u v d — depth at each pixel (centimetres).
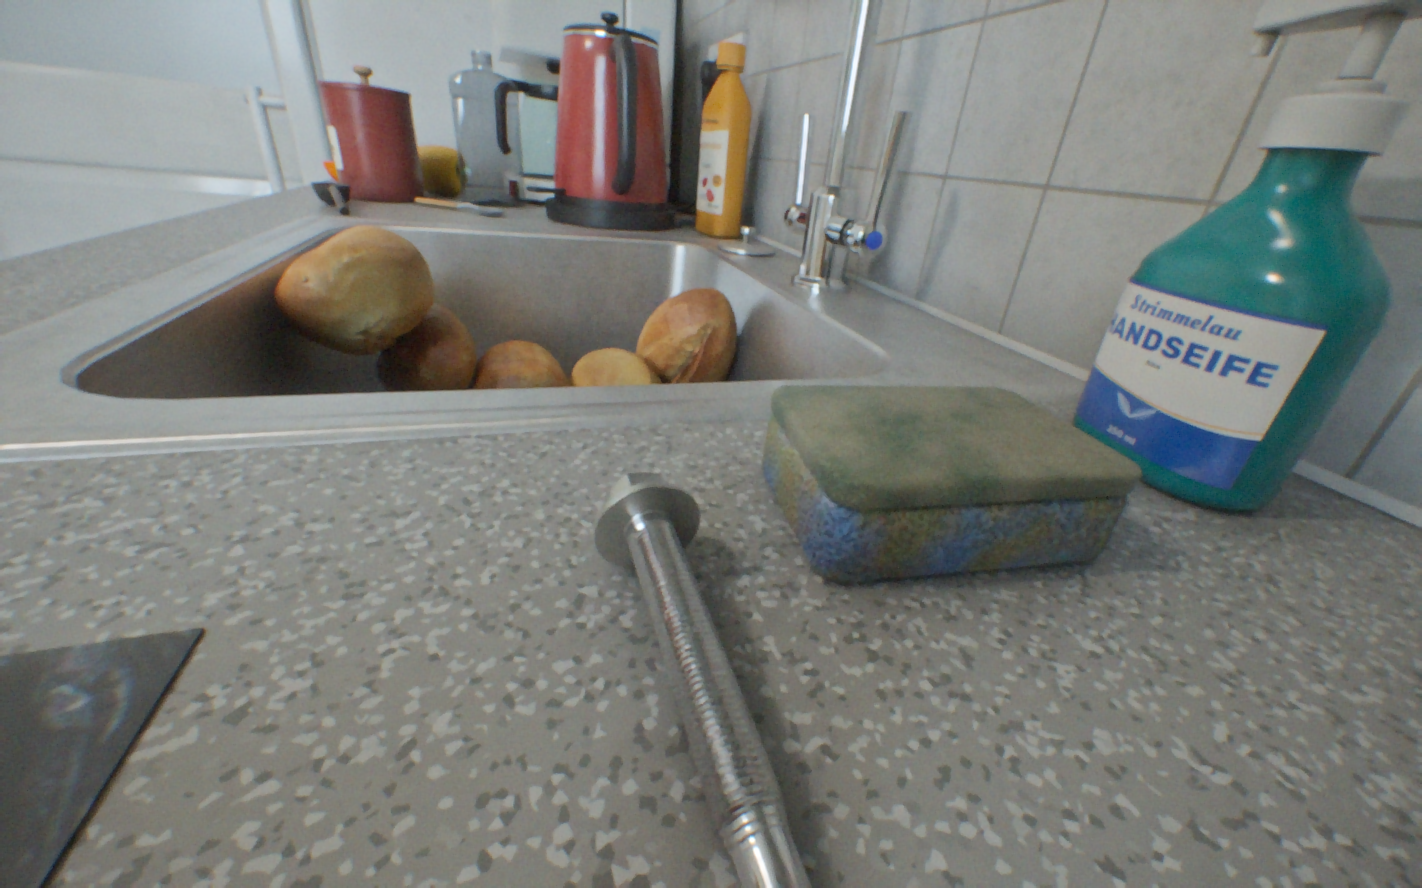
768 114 72.4
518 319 63.5
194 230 46.0
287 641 11.4
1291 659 13.9
